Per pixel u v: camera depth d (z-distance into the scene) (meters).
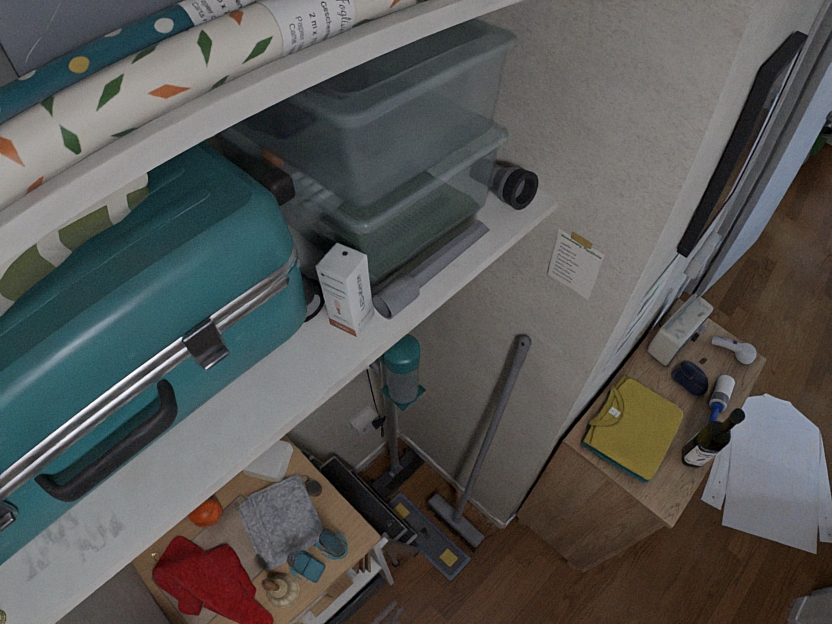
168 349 0.438
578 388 1.038
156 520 0.485
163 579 1.086
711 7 0.429
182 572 1.073
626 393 1.339
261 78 0.289
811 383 2.365
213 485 0.513
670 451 1.266
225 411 0.562
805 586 1.752
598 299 0.838
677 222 0.731
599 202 0.714
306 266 0.694
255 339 0.531
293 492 1.219
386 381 1.434
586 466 1.310
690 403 1.349
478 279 1.076
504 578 1.904
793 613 1.669
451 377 1.488
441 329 1.348
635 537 1.343
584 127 0.653
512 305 1.040
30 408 0.358
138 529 0.478
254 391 0.578
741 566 1.845
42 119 0.215
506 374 1.233
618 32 0.528
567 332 0.956
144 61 0.241
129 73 0.237
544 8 0.578
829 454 2.112
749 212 2.193
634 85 0.558
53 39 0.315
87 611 0.730
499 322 1.116
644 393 1.332
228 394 0.576
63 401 0.380
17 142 0.209
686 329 1.355
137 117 0.249
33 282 0.381
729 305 2.703
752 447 2.172
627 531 1.351
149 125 0.264
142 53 0.243
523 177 0.710
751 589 1.780
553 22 0.582
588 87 0.608
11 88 0.239
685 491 1.197
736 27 0.422
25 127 0.211
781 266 2.887
